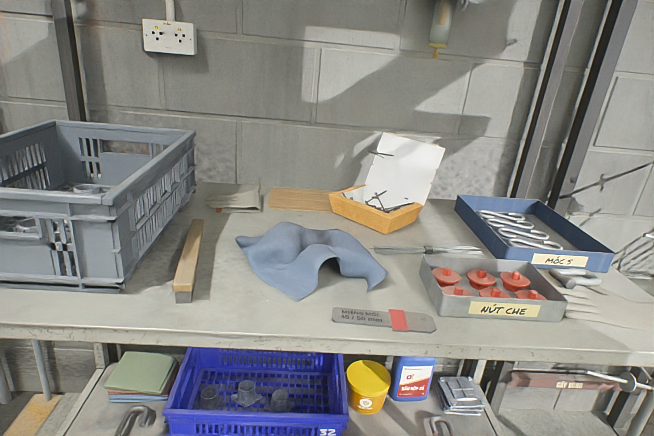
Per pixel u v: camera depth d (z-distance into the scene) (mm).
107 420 1141
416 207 954
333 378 1308
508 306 639
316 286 691
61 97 1086
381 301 667
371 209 908
